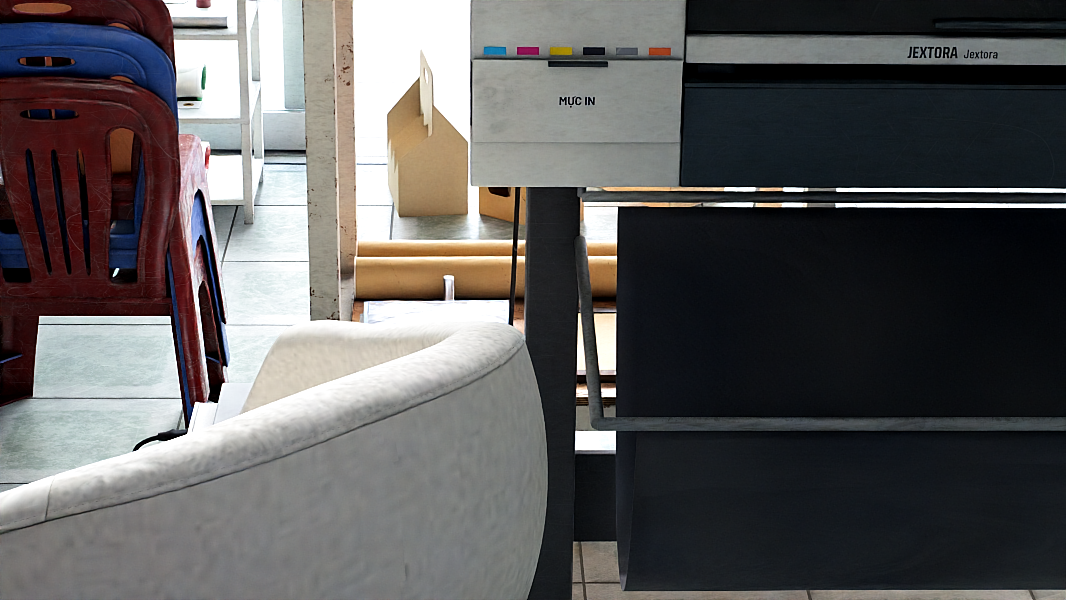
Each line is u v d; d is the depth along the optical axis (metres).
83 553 1.777
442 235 4.382
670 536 2.404
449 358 1.971
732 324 2.643
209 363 3.666
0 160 3.134
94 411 3.638
